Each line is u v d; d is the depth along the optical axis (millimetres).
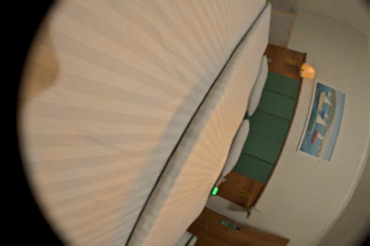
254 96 1094
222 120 325
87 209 67
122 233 117
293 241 1084
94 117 73
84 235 54
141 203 157
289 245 1087
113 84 82
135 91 106
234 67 278
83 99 61
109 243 88
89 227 64
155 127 151
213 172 490
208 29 176
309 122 1305
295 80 1368
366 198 584
